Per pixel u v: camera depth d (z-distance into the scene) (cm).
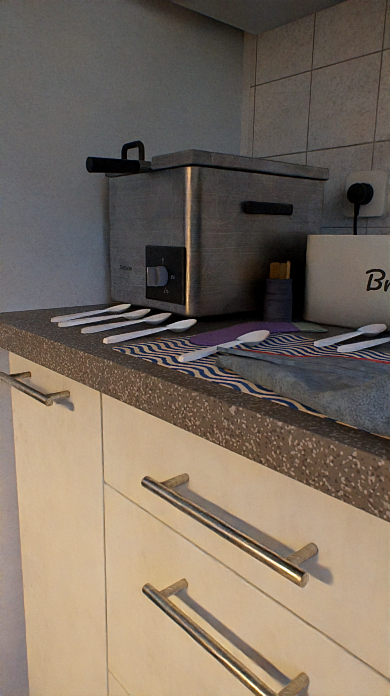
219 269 77.1
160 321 75.9
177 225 74.8
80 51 90.3
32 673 98.3
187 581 55.8
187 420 45.5
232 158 74.8
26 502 89.4
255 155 114.9
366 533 37.7
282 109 107.9
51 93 88.2
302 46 102.4
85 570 74.9
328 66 98.8
